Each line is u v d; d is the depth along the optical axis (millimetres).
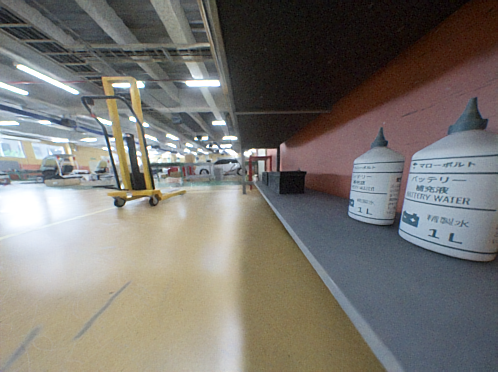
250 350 215
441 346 93
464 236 172
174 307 288
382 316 113
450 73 300
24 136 9157
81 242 584
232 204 1186
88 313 281
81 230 713
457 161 169
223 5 216
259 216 851
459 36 286
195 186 2871
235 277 365
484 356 87
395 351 91
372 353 208
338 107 658
